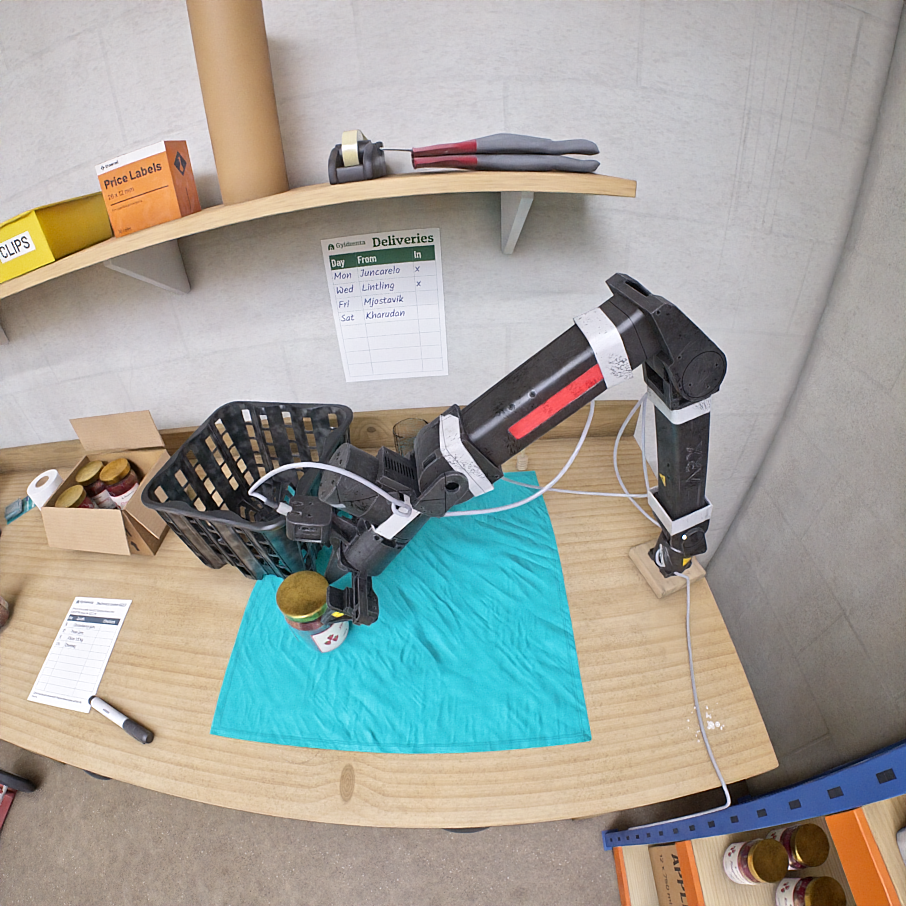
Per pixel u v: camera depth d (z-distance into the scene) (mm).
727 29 411
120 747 408
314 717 467
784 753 800
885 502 596
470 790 394
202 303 736
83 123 478
